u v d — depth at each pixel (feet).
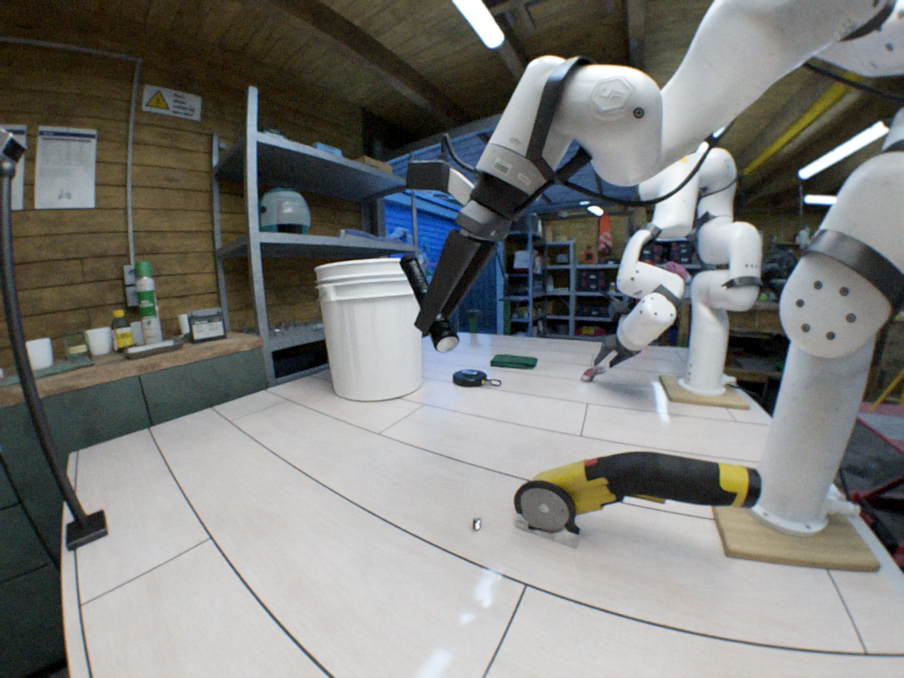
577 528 0.897
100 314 2.780
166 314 3.468
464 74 4.809
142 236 3.096
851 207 0.364
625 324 1.849
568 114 0.656
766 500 0.733
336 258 5.837
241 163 3.625
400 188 5.543
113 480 1.262
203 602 0.708
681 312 6.396
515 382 2.749
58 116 1.950
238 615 0.688
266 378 3.050
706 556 0.711
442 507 1.224
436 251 18.617
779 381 4.880
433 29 3.605
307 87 4.738
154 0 2.068
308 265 5.323
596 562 0.831
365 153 6.148
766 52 0.333
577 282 15.750
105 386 1.819
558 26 3.320
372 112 6.137
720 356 1.816
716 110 0.568
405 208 15.806
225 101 3.618
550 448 1.605
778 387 4.887
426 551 0.987
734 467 0.619
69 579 0.623
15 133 1.606
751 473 0.576
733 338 11.172
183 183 3.409
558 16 3.111
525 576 0.834
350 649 0.623
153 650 0.505
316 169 4.284
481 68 4.602
